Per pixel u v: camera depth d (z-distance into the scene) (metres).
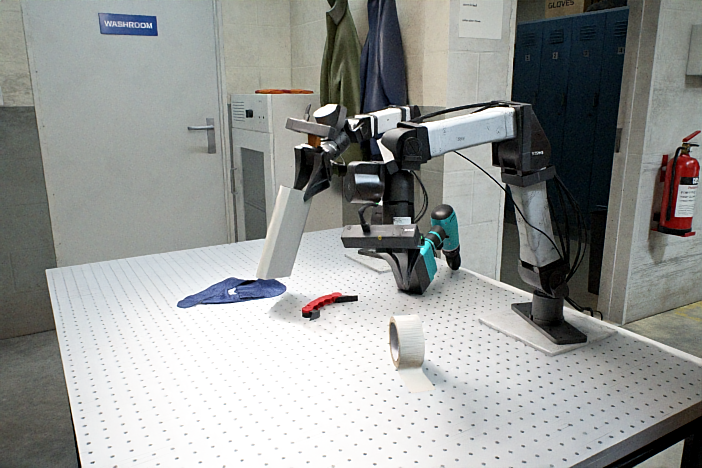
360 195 0.933
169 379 0.977
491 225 2.336
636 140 2.748
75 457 1.897
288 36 3.224
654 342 1.117
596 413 0.866
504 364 1.024
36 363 2.566
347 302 1.333
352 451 0.777
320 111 1.372
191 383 0.963
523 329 1.151
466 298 1.355
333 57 2.479
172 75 3.012
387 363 1.030
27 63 2.632
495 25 2.125
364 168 0.934
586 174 4.437
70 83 2.785
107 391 0.938
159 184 3.098
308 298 1.361
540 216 1.081
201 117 3.133
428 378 0.975
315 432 0.821
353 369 1.009
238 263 1.647
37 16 2.660
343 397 0.916
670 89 2.738
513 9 2.149
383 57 2.160
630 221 2.831
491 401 0.901
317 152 1.305
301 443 0.796
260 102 2.702
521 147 1.006
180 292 1.408
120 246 3.065
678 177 2.716
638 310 3.002
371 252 1.682
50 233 2.831
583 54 4.325
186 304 1.320
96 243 3.001
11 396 2.285
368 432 0.821
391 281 1.481
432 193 2.234
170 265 1.631
